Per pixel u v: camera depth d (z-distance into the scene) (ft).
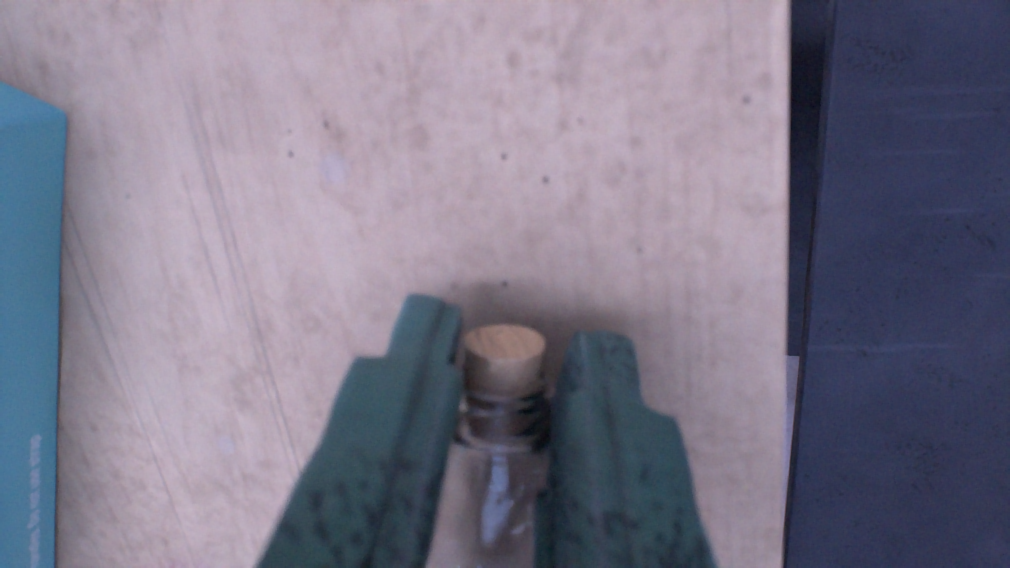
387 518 0.227
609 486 0.264
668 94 0.363
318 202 0.451
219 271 0.498
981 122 0.762
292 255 0.473
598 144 0.384
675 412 0.434
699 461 0.442
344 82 0.414
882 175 0.813
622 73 0.366
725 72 0.351
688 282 0.399
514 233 0.419
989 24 0.726
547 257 0.419
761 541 0.452
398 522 0.227
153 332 0.541
